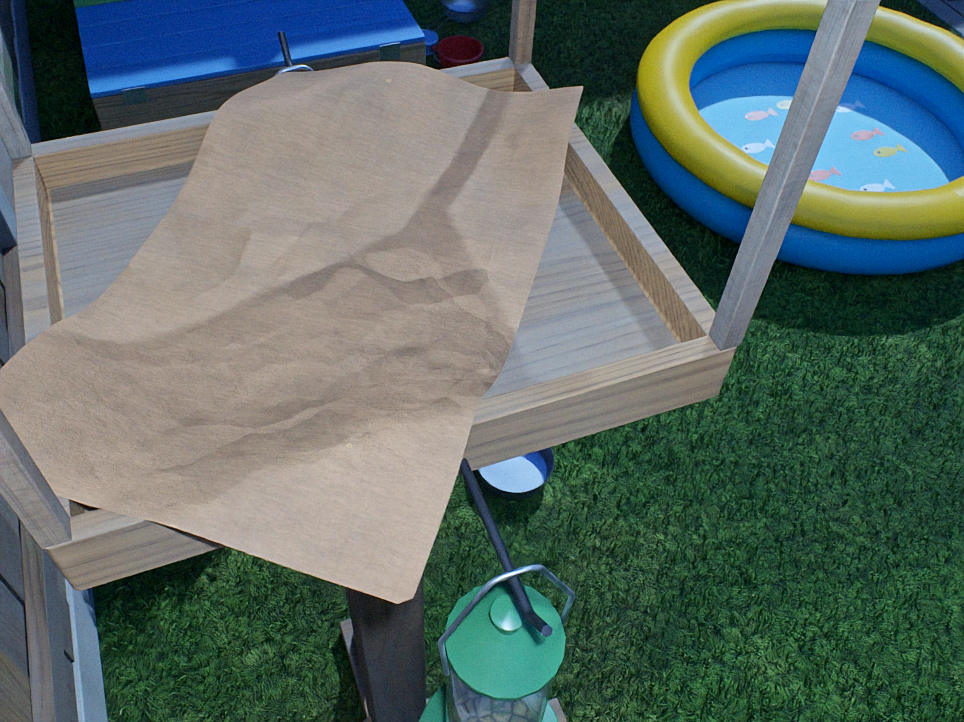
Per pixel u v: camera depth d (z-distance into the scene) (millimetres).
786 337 2222
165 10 2627
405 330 542
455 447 457
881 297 2324
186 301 551
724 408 2073
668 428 2030
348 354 528
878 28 2796
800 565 1820
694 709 1622
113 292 551
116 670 1636
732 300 478
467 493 1887
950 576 1816
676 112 2427
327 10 2658
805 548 1845
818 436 2030
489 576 1781
